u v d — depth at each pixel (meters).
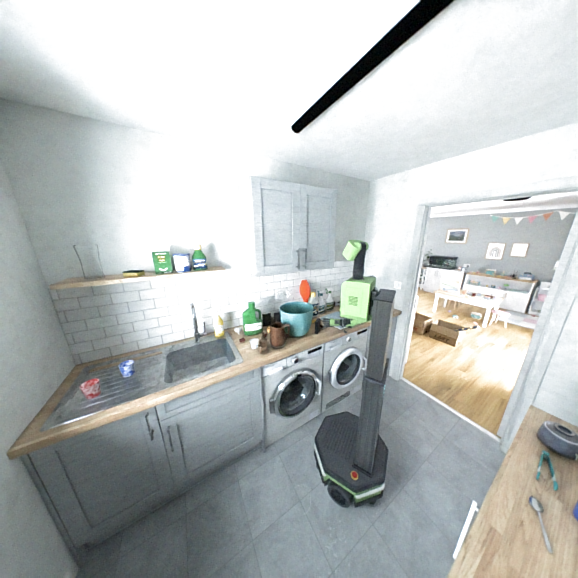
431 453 1.561
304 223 1.570
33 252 1.057
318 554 1.067
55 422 0.873
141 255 1.317
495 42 0.648
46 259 1.096
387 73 0.772
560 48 0.668
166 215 1.341
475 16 0.571
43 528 0.861
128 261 1.288
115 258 1.250
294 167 1.760
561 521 0.573
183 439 1.178
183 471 1.218
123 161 1.172
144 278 1.194
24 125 0.961
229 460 1.473
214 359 1.585
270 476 1.412
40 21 0.585
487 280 5.080
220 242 1.567
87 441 0.922
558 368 1.279
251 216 1.357
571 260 1.180
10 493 0.747
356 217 2.315
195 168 1.370
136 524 1.177
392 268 2.199
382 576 0.998
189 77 0.792
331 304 2.162
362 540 1.116
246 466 1.473
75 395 1.028
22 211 1.015
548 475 0.683
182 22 0.587
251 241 1.431
